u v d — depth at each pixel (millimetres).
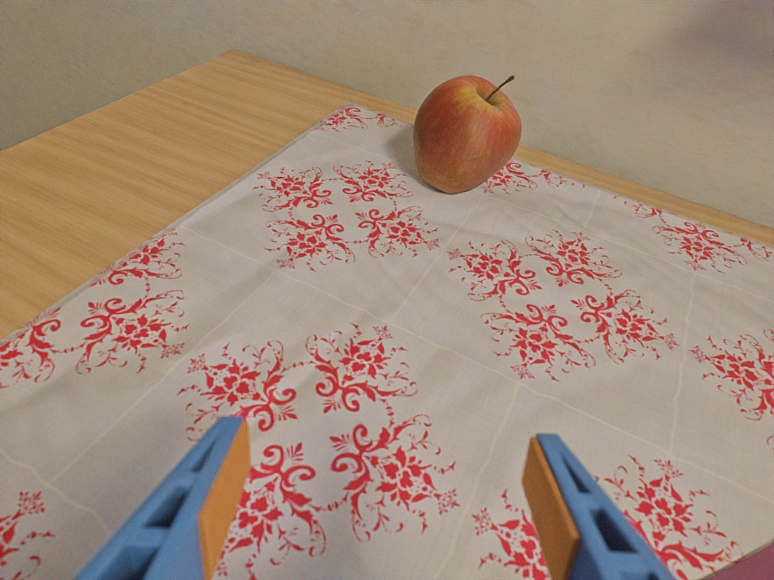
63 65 595
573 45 333
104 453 180
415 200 305
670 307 261
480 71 372
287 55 441
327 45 417
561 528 75
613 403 216
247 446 92
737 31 290
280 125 353
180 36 485
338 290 247
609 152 363
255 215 281
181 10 466
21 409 188
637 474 194
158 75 531
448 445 195
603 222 307
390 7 374
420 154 293
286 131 348
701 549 177
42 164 295
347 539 168
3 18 595
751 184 333
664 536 179
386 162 332
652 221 314
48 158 300
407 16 372
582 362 230
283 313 233
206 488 74
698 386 227
